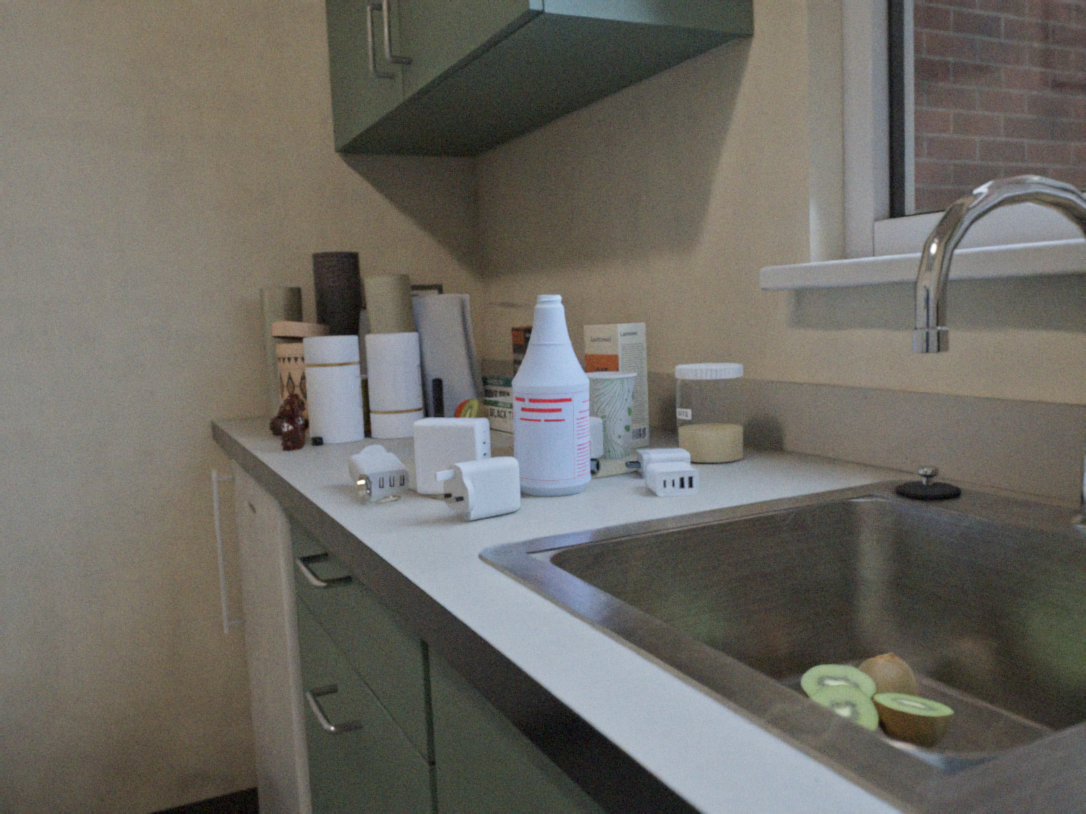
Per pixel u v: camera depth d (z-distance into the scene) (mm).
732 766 398
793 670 868
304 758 1466
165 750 1922
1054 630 736
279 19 1913
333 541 931
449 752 784
